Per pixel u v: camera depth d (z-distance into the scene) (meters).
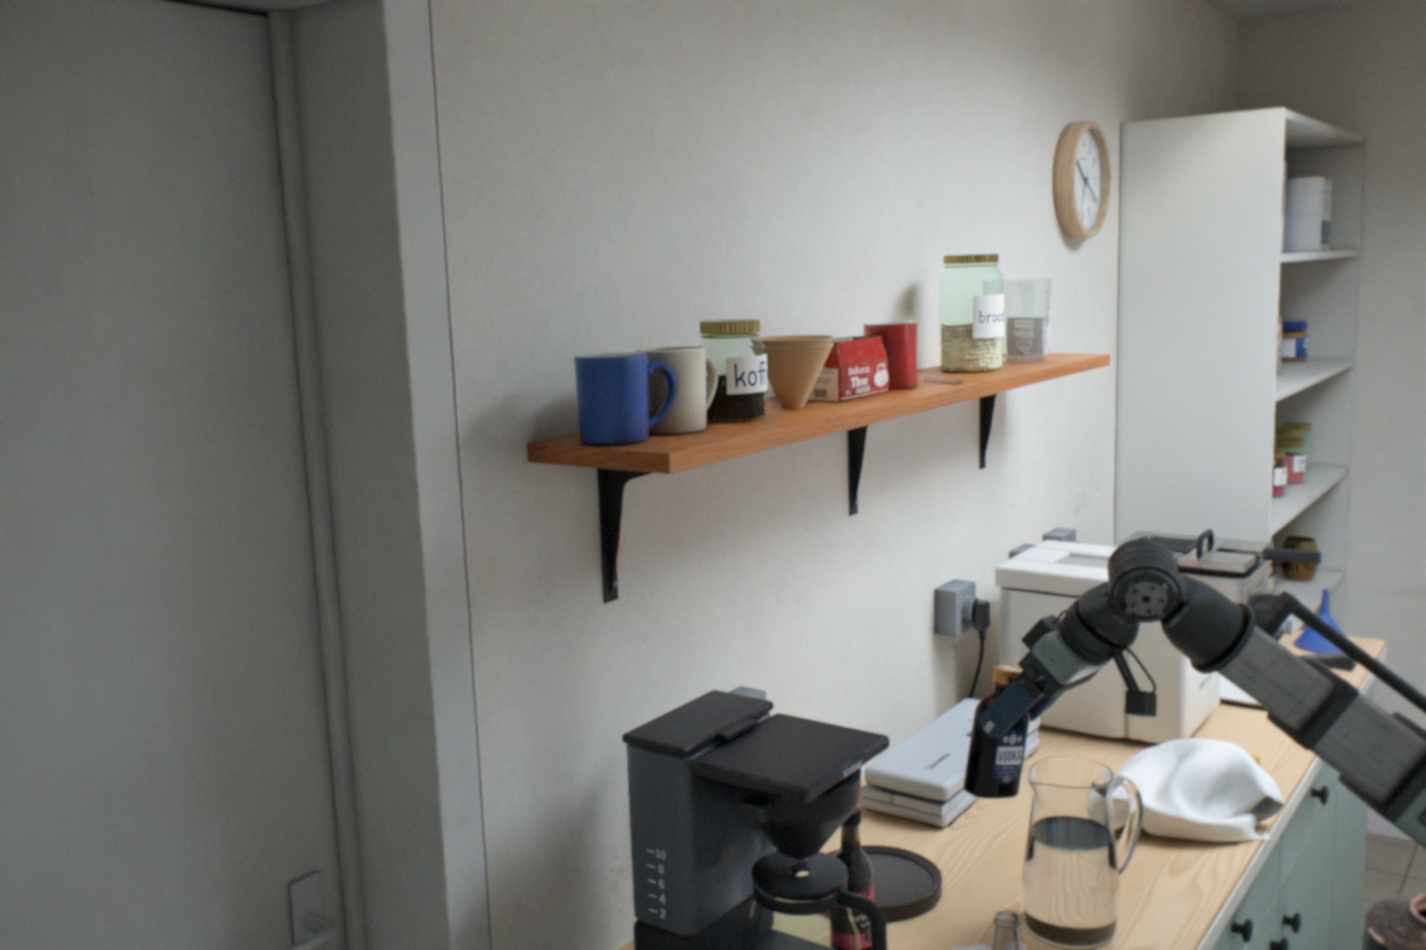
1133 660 2.185
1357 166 3.560
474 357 1.350
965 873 1.780
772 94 1.775
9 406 1.119
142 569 1.230
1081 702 2.244
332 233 1.316
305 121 1.315
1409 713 3.727
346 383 1.338
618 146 1.517
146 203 1.210
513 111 1.373
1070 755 2.185
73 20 1.143
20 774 1.148
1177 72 3.272
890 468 2.132
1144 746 2.213
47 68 1.127
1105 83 2.848
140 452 1.221
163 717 1.258
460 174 1.317
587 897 1.559
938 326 2.244
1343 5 3.545
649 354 1.431
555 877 1.509
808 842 1.373
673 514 1.651
